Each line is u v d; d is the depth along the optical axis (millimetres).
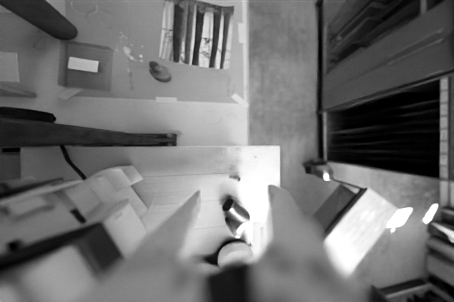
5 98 230
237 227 107
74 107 249
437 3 657
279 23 1300
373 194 999
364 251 986
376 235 1007
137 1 267
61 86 245
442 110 606
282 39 1306
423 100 931
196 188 123
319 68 1384
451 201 1720
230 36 295
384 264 1564
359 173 1489
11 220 52
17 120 77
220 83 299
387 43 789
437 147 908
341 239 947
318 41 1382
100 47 256
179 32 282
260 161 135
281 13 1303
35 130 84
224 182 128
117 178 98
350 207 975
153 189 116
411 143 945
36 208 58
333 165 1425
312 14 1367
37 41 238
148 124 272
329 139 1260
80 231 52
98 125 256
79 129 111
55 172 103
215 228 127
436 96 851
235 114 306
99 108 256
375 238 1005
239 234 106
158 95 275
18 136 76
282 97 1309
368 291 1522
